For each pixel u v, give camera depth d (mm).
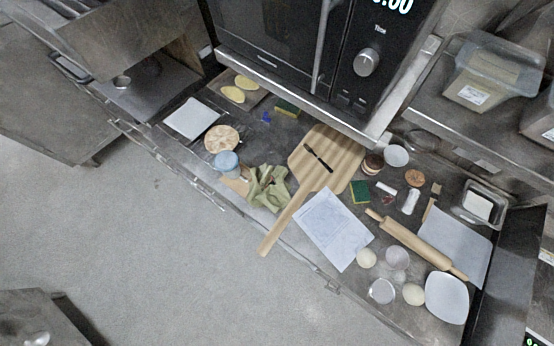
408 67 604
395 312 734
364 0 306
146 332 1394
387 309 737
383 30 322
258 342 1404
